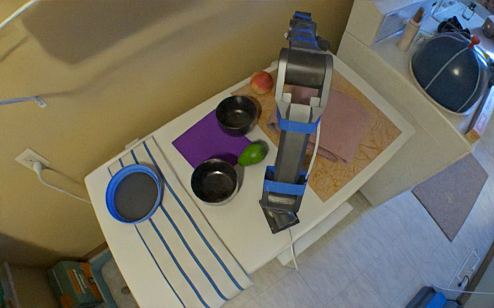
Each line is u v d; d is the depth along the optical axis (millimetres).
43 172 613
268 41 870
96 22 430
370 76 914
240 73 925
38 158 559
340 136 664
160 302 515
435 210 1422
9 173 503
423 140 836
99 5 404
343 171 679
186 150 711
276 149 713
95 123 647
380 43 857
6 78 347
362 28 805
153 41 579
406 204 1462
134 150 708
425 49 691
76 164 704
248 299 1224
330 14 949
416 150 896
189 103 876
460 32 814
